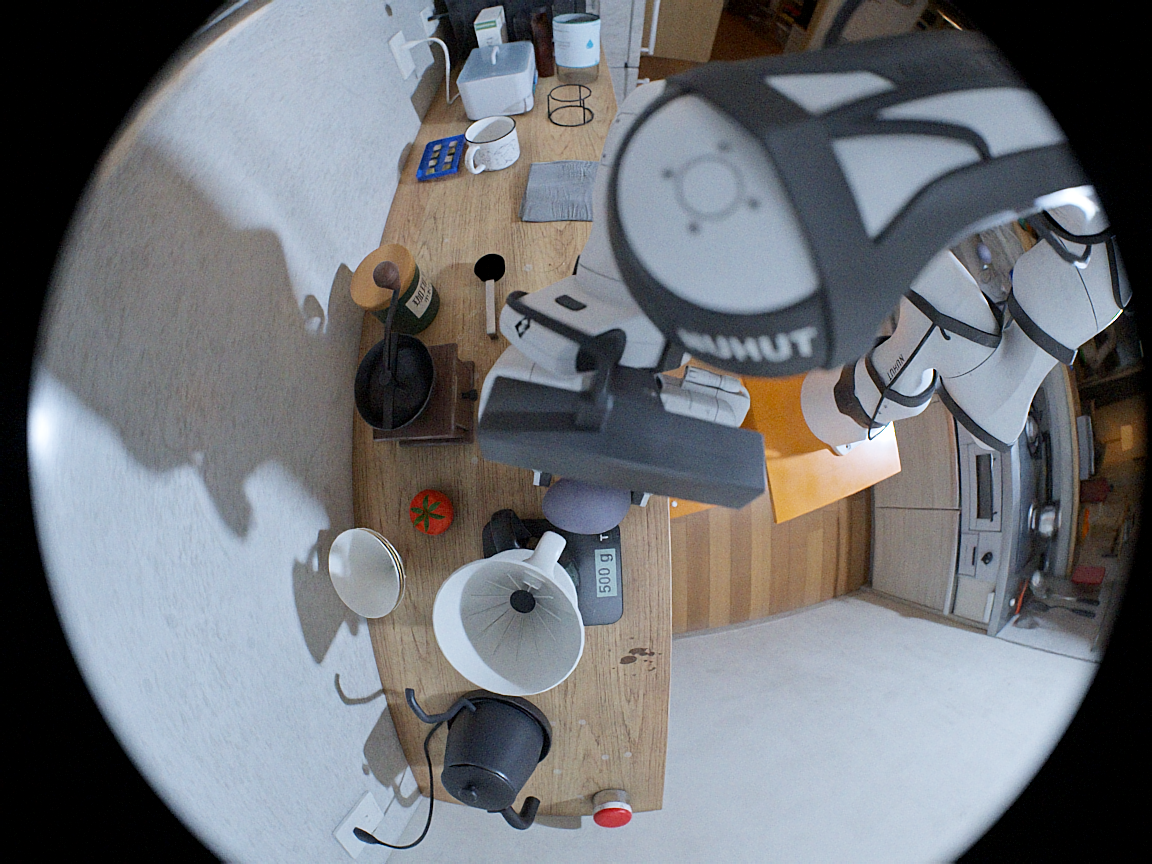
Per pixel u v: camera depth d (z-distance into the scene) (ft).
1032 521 1.462
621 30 2.558
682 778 1.537
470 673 0.793
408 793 1.134
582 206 1.628
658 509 1.489
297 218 0.949
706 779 1.478
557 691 1.380
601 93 1.850
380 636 1.404
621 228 0.291
